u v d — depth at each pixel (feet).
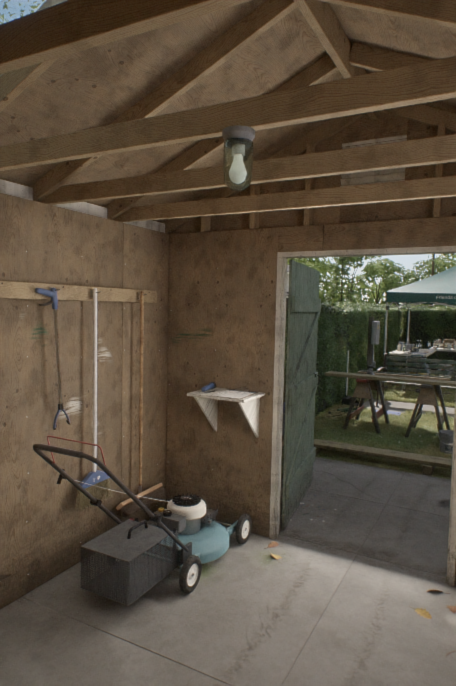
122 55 6.986
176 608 9.005
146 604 9.106
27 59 3.814
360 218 10.690
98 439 10.803
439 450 19.720
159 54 7.210
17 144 6.703
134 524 9.802
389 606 9.224
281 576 10.149
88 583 9.053
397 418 24.754
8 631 8.304
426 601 9.415
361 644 8.165
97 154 6.157
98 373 10.694
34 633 8.263
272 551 11.169
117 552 8.687
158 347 12.545
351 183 10.779
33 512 9.366
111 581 9.131
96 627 8.439
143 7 3.247
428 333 45.300
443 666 7.721
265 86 8.829
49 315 9.446
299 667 7.611
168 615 8.799
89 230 10.244
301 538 11.839
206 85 8.237
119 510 11.550
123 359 11.388
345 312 29.758
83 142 6.160
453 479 9.844
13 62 3.868
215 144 9.659
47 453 9.582
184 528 10.364
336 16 7.676
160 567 9.203
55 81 7.019
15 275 8.742
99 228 10.494
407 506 13.935
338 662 7.739
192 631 8.384
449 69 4.226
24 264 8.894
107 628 8.418
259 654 7.870
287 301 11.700
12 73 6.495
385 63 8.129
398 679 7.424
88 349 10.394
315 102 4.774
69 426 10.042
